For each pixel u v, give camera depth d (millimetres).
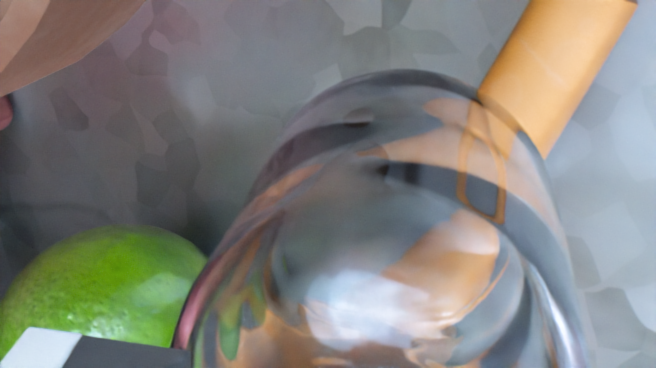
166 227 320
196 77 300
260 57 286
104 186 331
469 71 251
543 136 223
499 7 243
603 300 244
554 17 216
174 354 109
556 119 222
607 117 234
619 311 242
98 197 334
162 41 304
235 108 295
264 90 287
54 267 283
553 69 217
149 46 307
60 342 110
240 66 290
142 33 307
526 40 220
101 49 318
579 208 243
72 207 342
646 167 231
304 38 276
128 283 276
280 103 285
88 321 271
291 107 284
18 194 355
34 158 346
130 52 312
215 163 303
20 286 285
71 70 327
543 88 219
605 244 241
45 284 280
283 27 279
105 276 277
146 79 311
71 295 275
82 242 288
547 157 244
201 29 295
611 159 235
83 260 281
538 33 218
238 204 302
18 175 353
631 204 235
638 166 232
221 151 301
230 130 297
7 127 350
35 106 340
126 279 276
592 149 237
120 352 109
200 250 297
